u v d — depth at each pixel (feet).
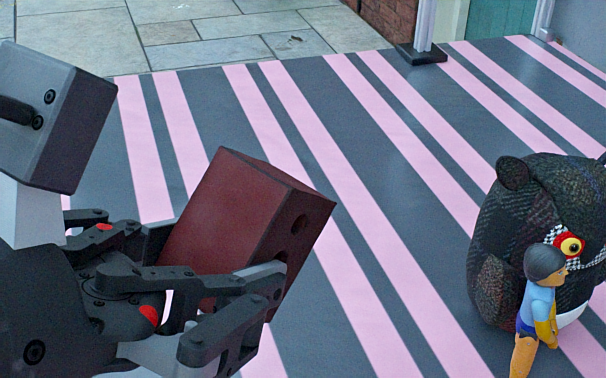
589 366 1.855
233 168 1.153
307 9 12.271
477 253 1.857
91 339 0.817
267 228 1.098
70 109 0.754
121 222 1.149
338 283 2.116
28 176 0.740
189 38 11.091
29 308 0.759
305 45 10.910
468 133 2.899
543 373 1.833
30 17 11.774
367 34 11.325
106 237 1.036
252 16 11.953
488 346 1.910
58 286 0.796
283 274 1.127
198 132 2.878
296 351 1.886
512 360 1.725
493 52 3.616
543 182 1.686
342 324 1.973
